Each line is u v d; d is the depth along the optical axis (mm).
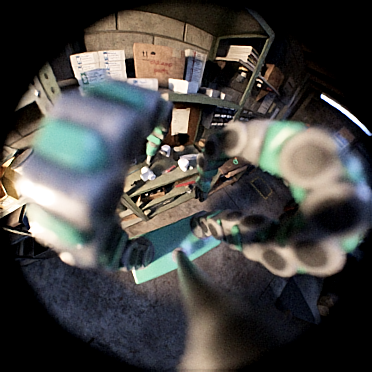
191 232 547
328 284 753
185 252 474
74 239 61
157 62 294
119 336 440
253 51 310
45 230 51
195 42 332
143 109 97
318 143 60
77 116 52
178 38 290
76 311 442
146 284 874
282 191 2251
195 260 1129
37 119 215
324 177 63
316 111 1188
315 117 1391
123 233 204
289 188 2420
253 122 139
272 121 116
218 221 317
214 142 228
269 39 157
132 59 308
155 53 257
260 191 2060
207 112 795
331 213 57
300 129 77
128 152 93
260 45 382
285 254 115
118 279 831
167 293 857
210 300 58
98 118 58
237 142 166
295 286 931
